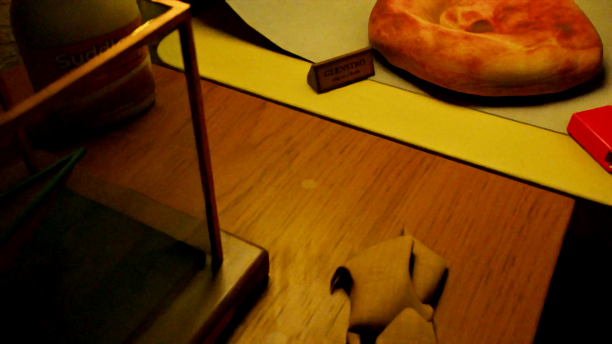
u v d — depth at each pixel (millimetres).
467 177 427
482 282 361
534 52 560
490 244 383
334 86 589
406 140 537
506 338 335
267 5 661
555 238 387
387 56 602
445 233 389
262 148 448
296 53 629
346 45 648
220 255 339
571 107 570
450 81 560
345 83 594
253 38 659
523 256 376
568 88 574
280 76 607
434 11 641
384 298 320
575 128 531
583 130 522
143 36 225
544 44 566
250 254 346
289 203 407
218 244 333
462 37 561
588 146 521
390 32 590
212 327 316
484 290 357
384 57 632
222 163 435
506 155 522
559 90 569
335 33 663
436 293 355
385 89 592
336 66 583
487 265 371
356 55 590
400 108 570
